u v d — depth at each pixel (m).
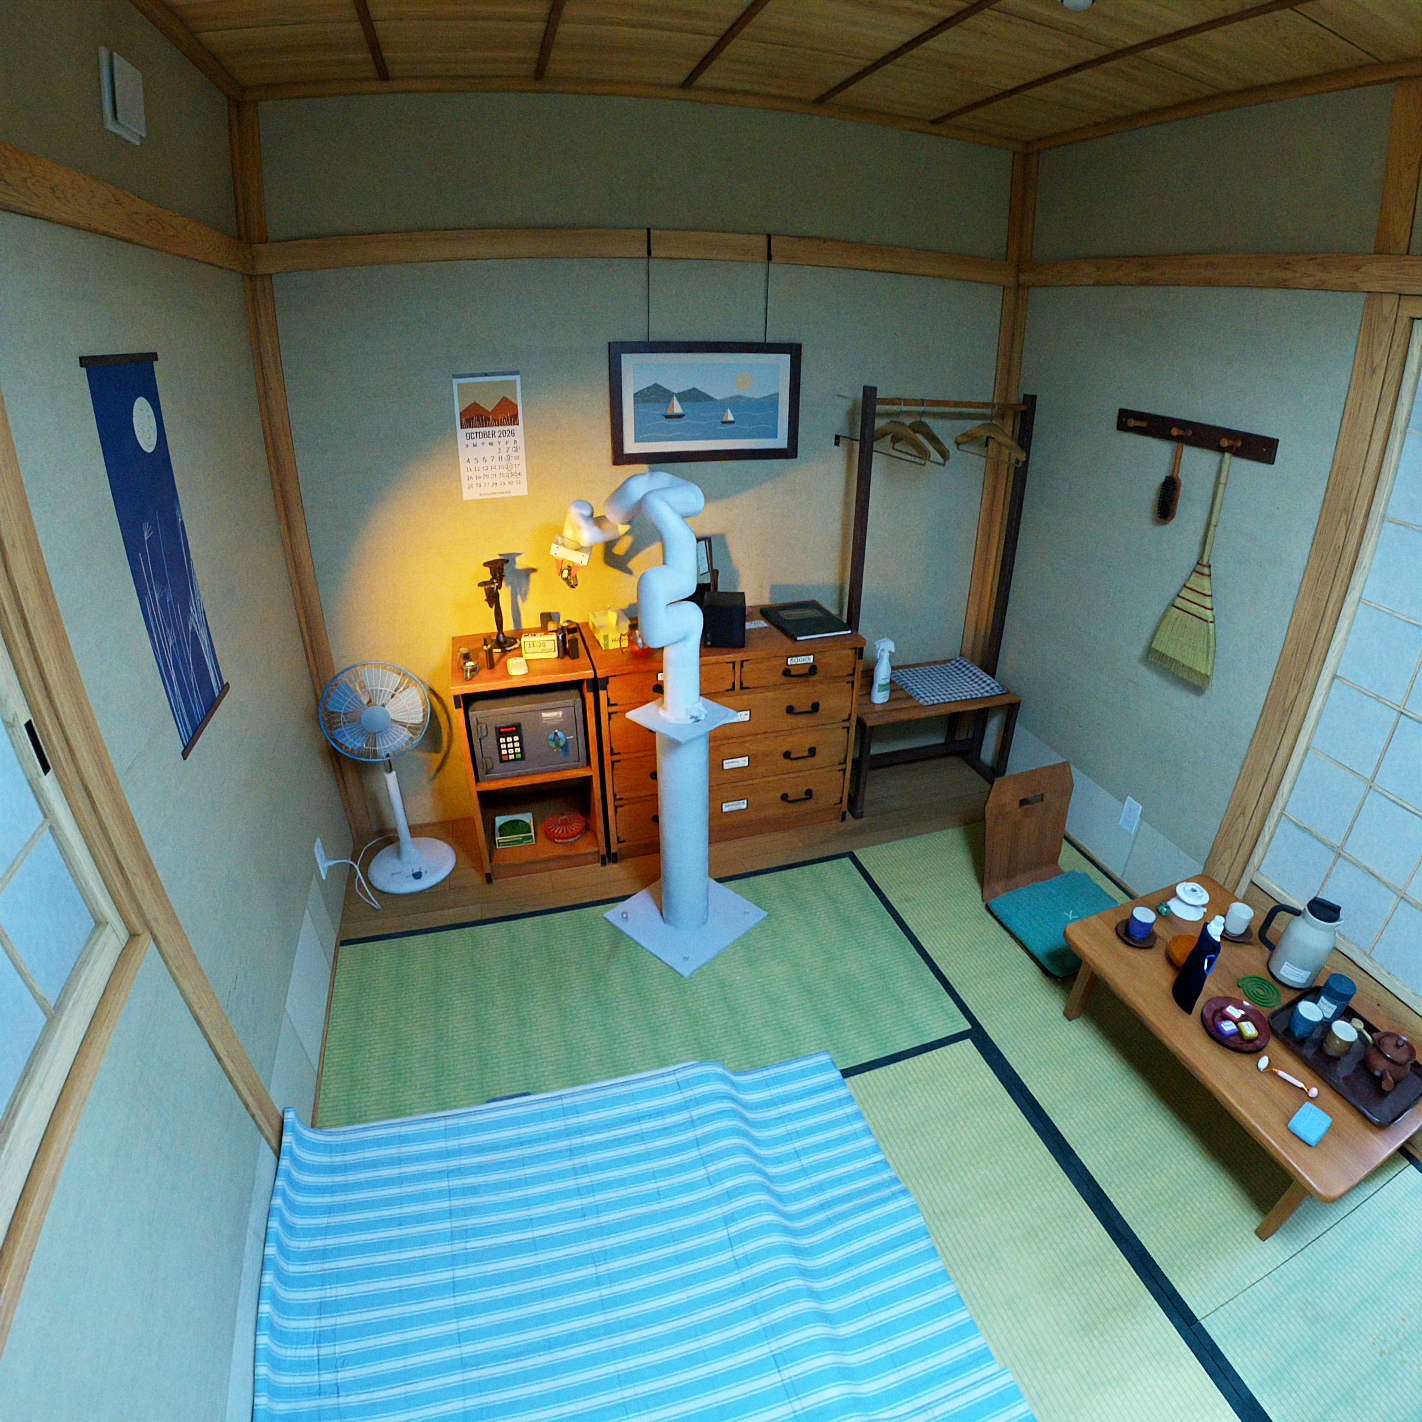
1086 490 2.437
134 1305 0.738
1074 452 2.461
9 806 0.799
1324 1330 1.115
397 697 2.227
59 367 0.912
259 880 1.622
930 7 1.348
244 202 1.752
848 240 2.328
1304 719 1.769
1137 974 1.688
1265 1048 1.448
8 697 0.796
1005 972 2.139
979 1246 1.398
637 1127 1.580
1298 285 1.527
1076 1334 1.204
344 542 2.275
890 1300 1.281
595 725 2.536
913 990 2.089
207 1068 1.157
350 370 2.062
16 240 0.772
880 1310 1.263
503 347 2.175
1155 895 1.949
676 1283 1.259
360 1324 1.133
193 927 1.228
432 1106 1.705
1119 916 1.880
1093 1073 1.790
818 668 2.514
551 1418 1.022
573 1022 1.977
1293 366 1.616
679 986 2.108
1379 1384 0.991
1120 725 2.433
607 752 2.403
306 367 2.017
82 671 0.965
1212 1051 1.459
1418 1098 1.243
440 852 2.575
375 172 1.841
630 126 1.987
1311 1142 1.210
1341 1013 1.467
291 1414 0.962
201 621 1.463
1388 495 1.467
